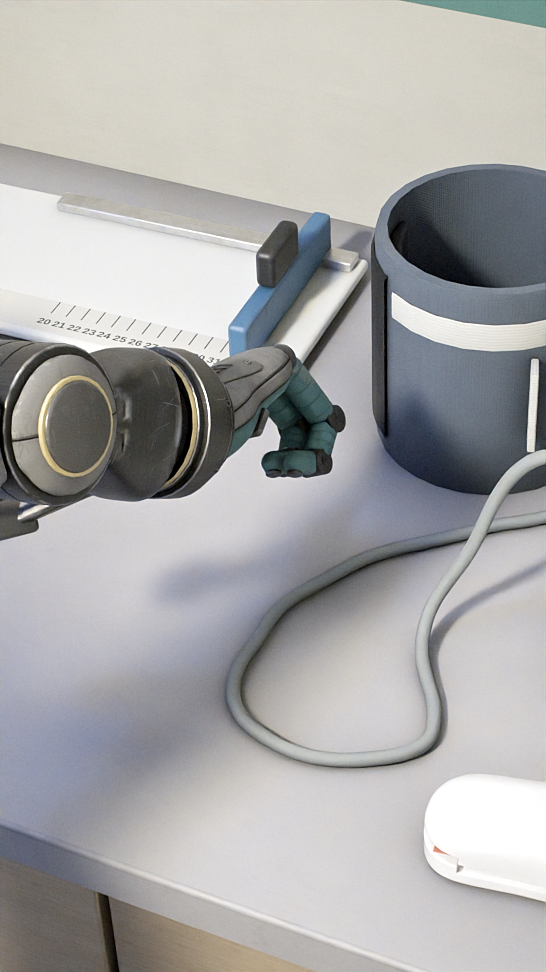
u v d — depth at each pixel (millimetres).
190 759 973
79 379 816
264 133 1309
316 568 1072
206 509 1110
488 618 1039
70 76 1350
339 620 1042
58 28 1330
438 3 1197
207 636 1036
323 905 905
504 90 1213
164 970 1001
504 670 1011
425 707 994
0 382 805
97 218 1309
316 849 929
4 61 1366
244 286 1246
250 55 1277
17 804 955
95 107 1357
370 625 1038
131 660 1025
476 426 1082
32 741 985
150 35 1301
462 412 1078
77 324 1221
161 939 985
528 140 1227
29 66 1360
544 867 884
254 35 1267
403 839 932
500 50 1198
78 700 1005
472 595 1052
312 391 987
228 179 1345
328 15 1235
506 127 1228
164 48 1303
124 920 989
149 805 952
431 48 1217
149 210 1302
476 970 875
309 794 954
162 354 897
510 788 906
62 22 1325
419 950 884
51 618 1050
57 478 815
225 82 1298
